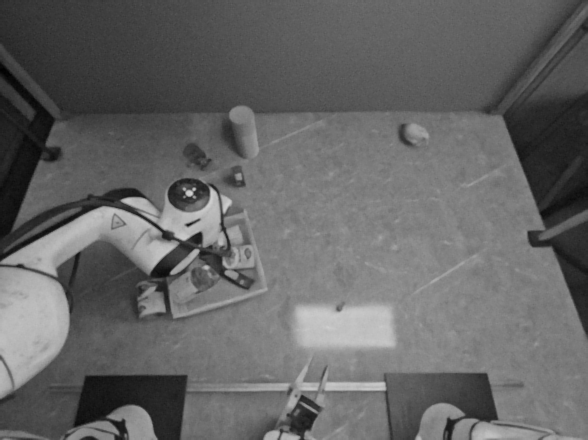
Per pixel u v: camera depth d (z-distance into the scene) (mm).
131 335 957
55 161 1228
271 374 910
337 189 1168
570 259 1726
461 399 858
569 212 1959
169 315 981
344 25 986
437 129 1283
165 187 1176
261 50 1063
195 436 848
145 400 861
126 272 1040
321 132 1280
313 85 1199
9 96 2106
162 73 1146
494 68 1134
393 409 849
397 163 1215
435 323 966
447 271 1035
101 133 1285
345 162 1218
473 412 845
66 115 1299
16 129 2158
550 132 1650
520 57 1093
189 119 1313
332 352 934
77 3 921
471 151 1236
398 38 1027
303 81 1182
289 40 1031
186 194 503
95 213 487
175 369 917
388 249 1068
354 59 1097
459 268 1039
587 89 1394
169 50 1061
